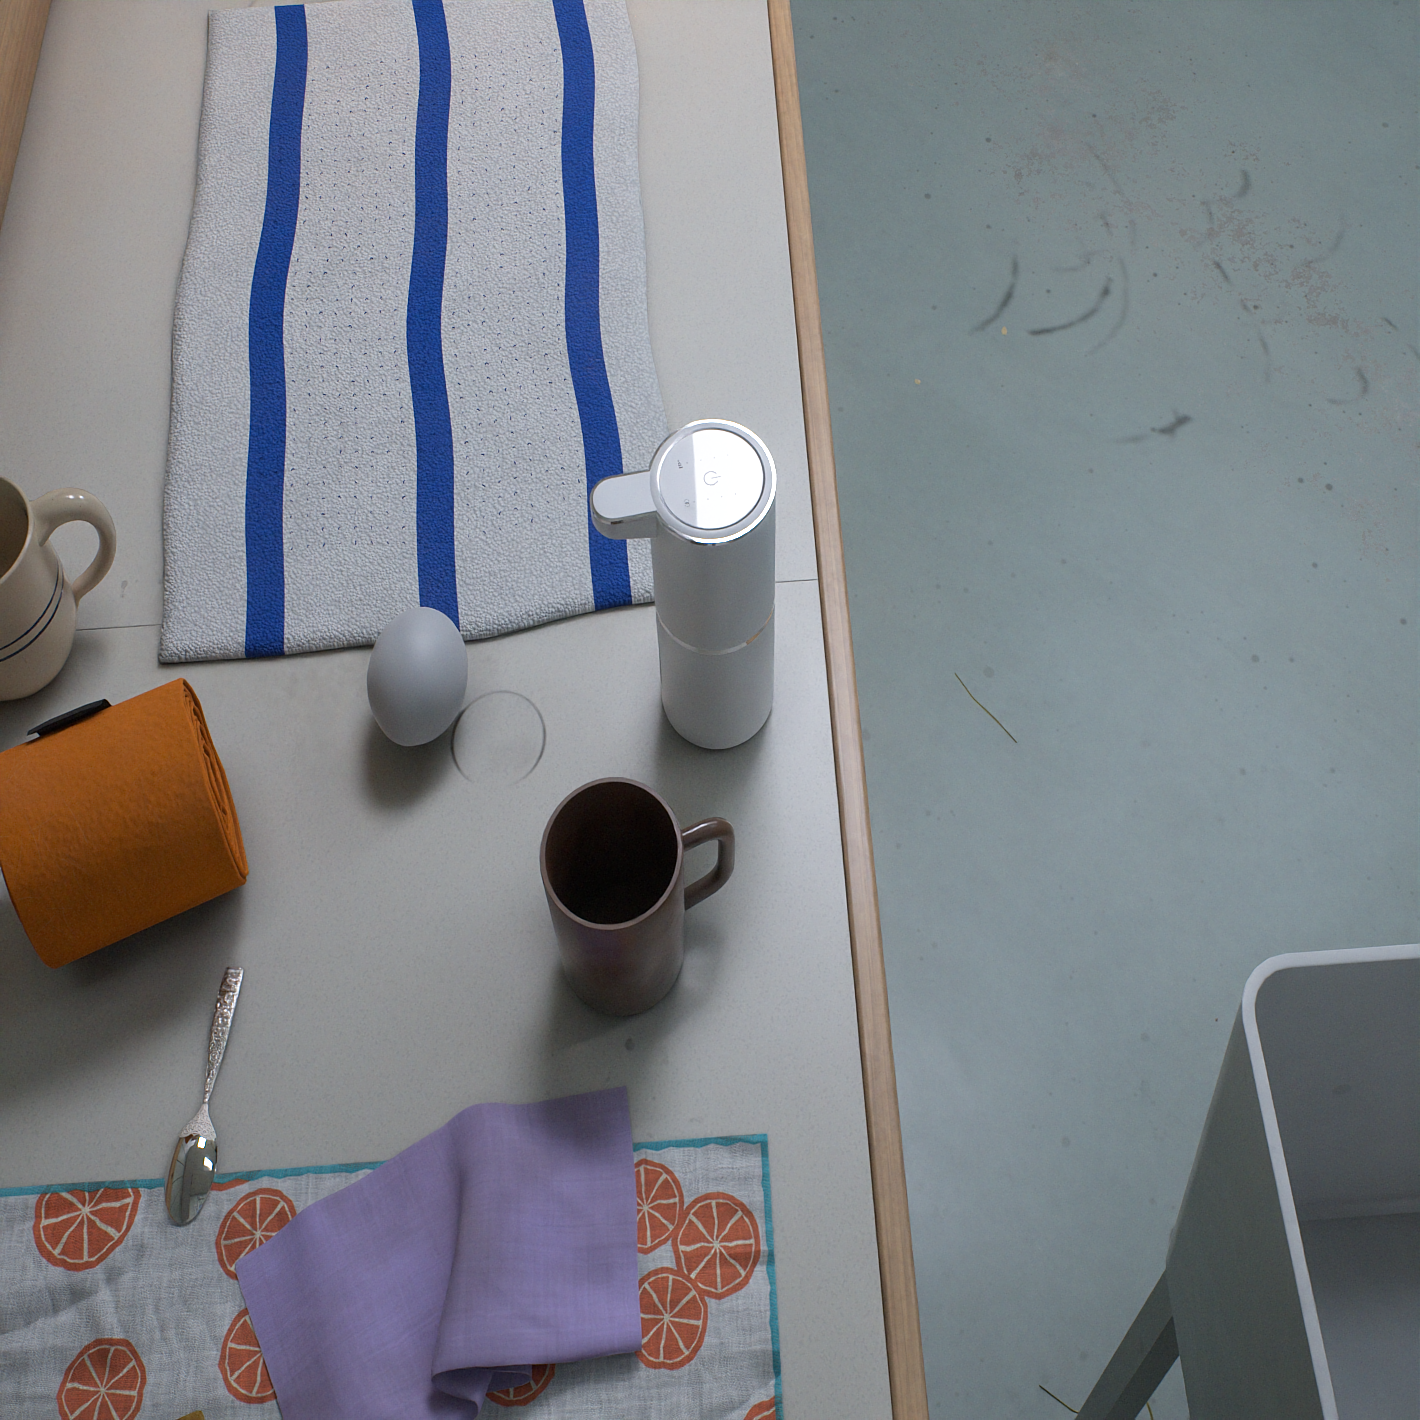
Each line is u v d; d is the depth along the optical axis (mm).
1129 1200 1848
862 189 2598
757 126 1321
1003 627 2209
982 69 2723
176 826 926
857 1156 929
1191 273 2503
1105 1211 1843
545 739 1059
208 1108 948
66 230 1279
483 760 1052
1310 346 2432
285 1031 969
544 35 1369
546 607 1100
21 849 906
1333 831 2059
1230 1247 1054
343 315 1227
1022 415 2379
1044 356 2430
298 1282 895
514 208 1277
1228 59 2726
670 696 1036
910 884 2034
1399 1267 1231
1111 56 2733
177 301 1235
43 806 912
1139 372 2413
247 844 1027
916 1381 872
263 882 1014
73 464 1170
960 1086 1913
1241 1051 994
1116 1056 1927
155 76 1360
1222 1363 1097
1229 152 2624
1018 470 2332
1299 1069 1094
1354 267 2504
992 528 2285
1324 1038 1066
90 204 1291
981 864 2045
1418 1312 1215
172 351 1219
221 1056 958
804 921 997
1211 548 2264
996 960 1985
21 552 1007
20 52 1331
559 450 1164
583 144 1307
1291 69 2712
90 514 1037
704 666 989
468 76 1348
